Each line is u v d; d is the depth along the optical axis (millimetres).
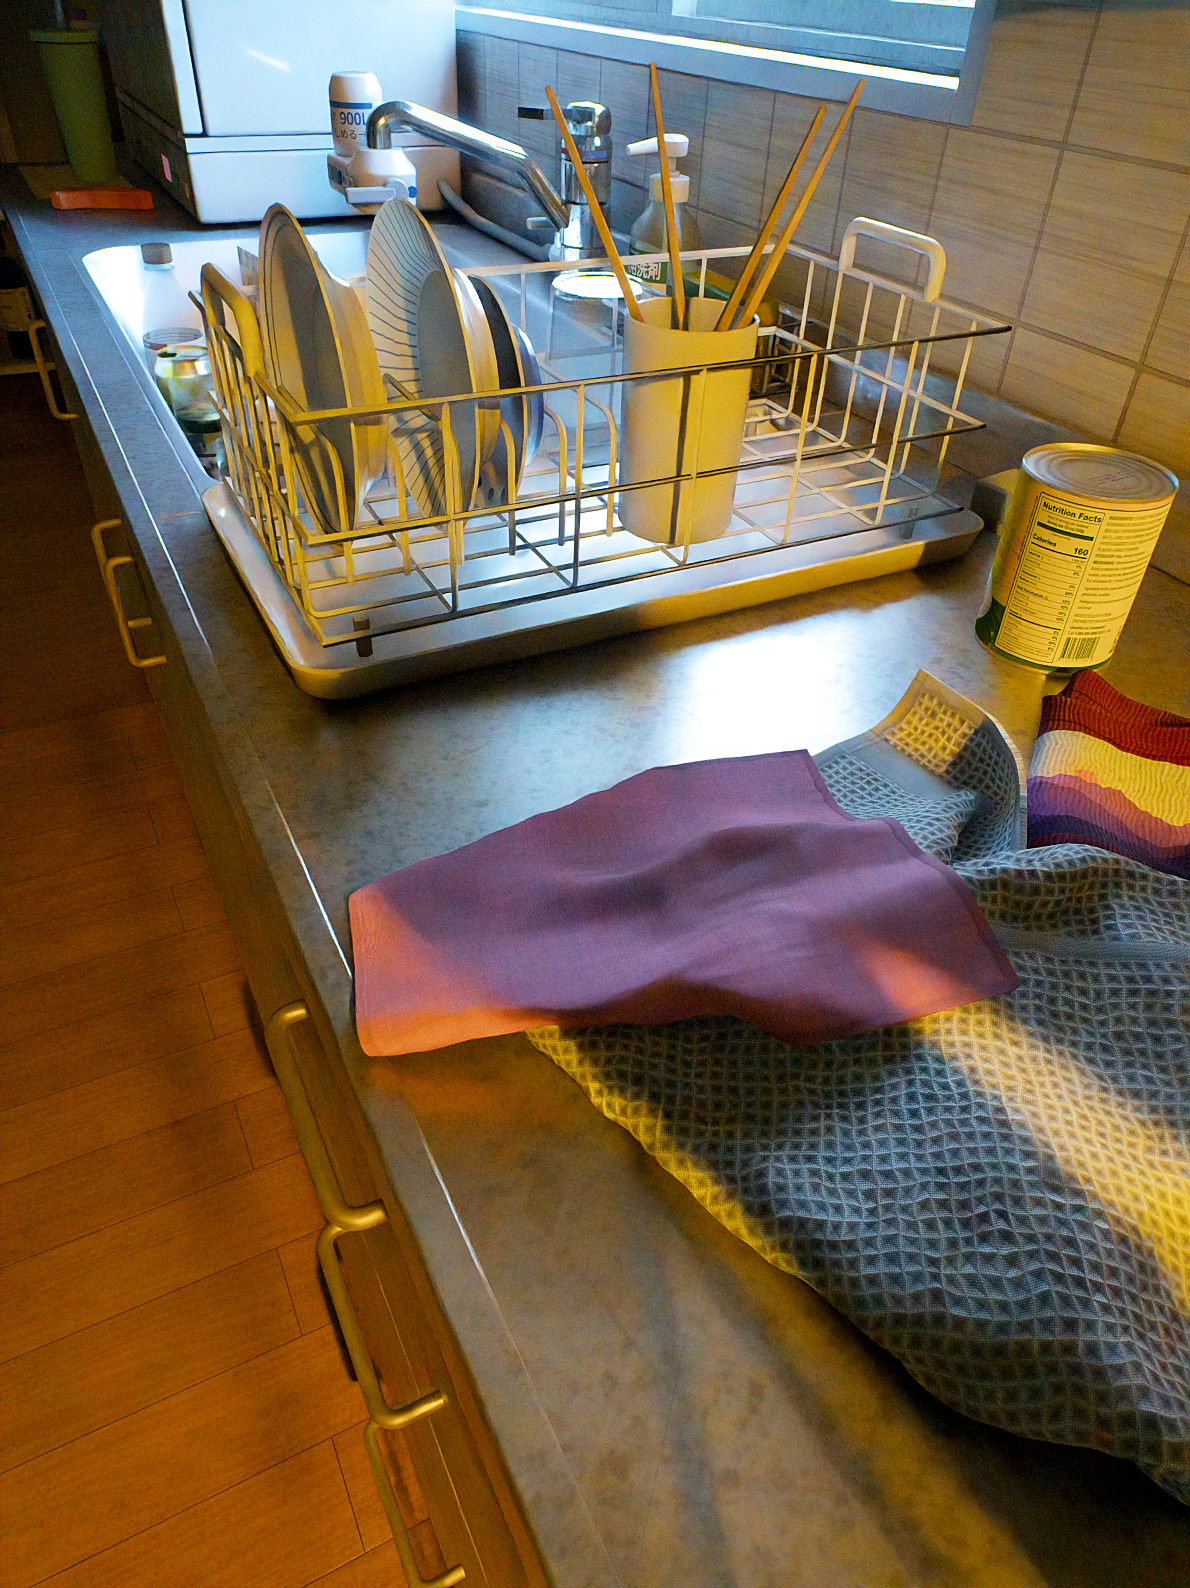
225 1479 1014
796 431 775
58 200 1425
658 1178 333
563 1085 359
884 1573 253
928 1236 291
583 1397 282
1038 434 739
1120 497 524
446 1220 315
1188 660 598
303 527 494
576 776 493
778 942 363
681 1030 357
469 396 482
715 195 1011
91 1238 1196
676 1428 277
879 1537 259
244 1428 1049
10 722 1963
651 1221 322
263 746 503
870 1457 273
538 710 535
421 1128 344
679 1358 290
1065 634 563
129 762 1882
